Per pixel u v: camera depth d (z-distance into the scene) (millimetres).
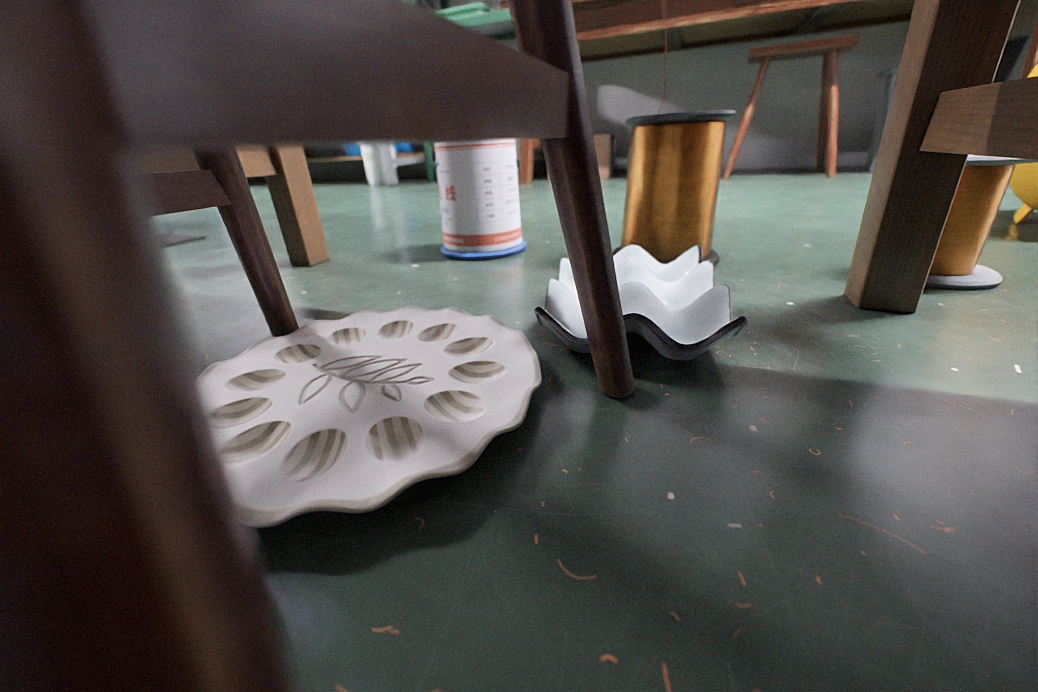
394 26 97
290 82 74
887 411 313
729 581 201
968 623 179
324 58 80
